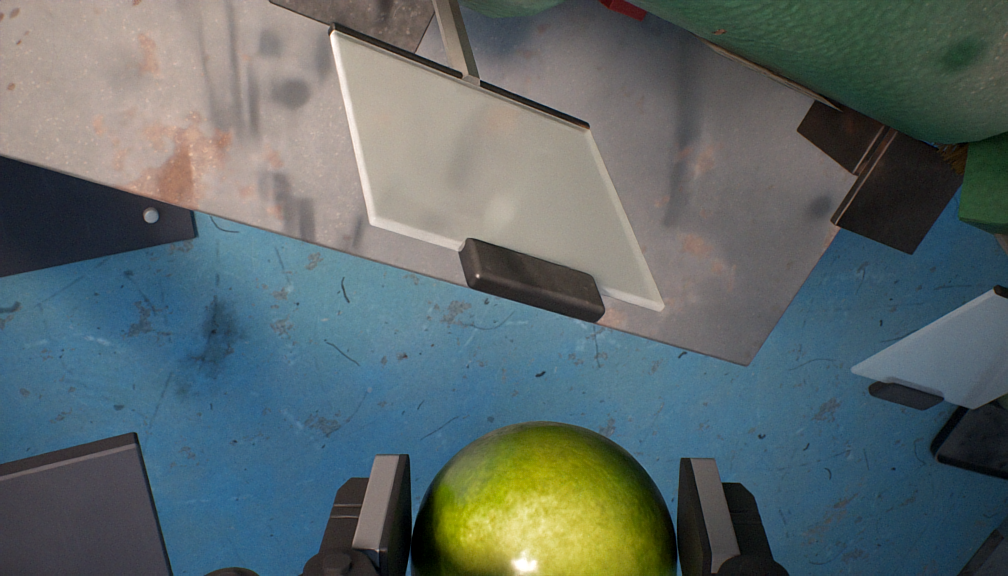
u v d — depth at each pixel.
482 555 0.228
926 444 2.390
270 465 1.822
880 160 0.562
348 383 1.791
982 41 0.417
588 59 0.600
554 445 0.239
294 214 0.588
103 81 0.520
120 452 0.583
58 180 1.450
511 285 0.280
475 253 0.279
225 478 1.805
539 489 0.230
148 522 0.612
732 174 0.673
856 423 2.275
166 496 1.783
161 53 0.522
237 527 1.865
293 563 1.949
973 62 0.425
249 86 0.544
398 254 0.622
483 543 0.228
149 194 0.555
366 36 0.325
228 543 1.876
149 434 1.713
